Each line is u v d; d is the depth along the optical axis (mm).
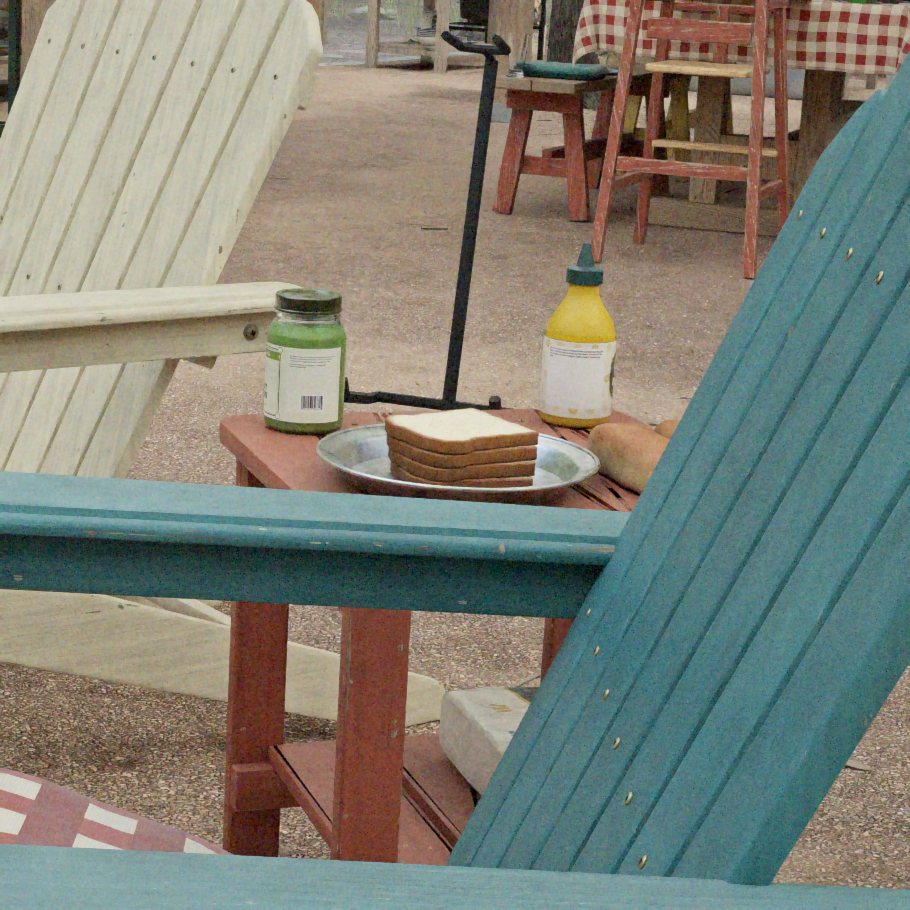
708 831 937
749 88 13848
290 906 842
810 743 868
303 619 2924
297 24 2267
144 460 3725
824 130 6989
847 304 1146
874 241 1142
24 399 2423
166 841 1280
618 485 1816
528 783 1307
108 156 2458
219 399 4231
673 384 4633
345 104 11384
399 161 8754
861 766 2507
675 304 5667
